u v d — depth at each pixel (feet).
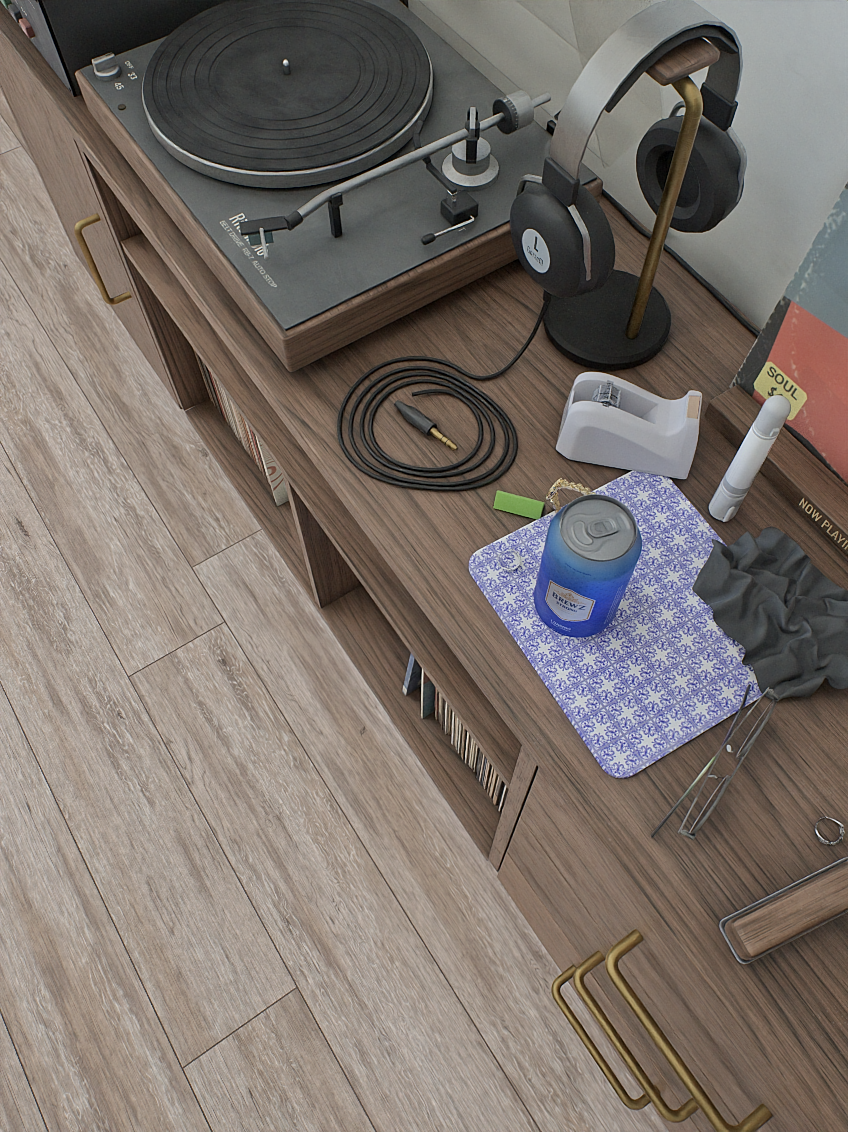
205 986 4.094
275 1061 3.950
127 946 4.176
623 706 2.223
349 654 4.195
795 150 2.598
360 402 2.692
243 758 4.591
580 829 2.251
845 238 2.171
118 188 3.147
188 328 3.614
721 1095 2.396
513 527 2.483
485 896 4.267
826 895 1.912
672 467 2.500
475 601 2.377
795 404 2.496
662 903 2.019
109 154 3.229
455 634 2.333
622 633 2.316
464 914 4.230
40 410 5.652
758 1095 2.097
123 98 3.026
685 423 2.400
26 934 4.203
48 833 4.421
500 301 2.879
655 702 2.227
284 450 3.328
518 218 2.375
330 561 3.997
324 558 3.944
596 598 2.080
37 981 4.109
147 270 3.767
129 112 2.991
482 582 2.388
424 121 2.957
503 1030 4.000
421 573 2.418
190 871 4.331
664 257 2.965
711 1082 2.417
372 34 3.056
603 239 2.274
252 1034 4.000
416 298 2.734
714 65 2.280
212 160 2.760
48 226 6.431
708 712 2.214
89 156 3.291
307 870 4.329
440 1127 3.829
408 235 2.708
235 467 4.696
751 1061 2.008
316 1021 4.024
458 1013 4.033
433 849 4.371
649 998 2.542
